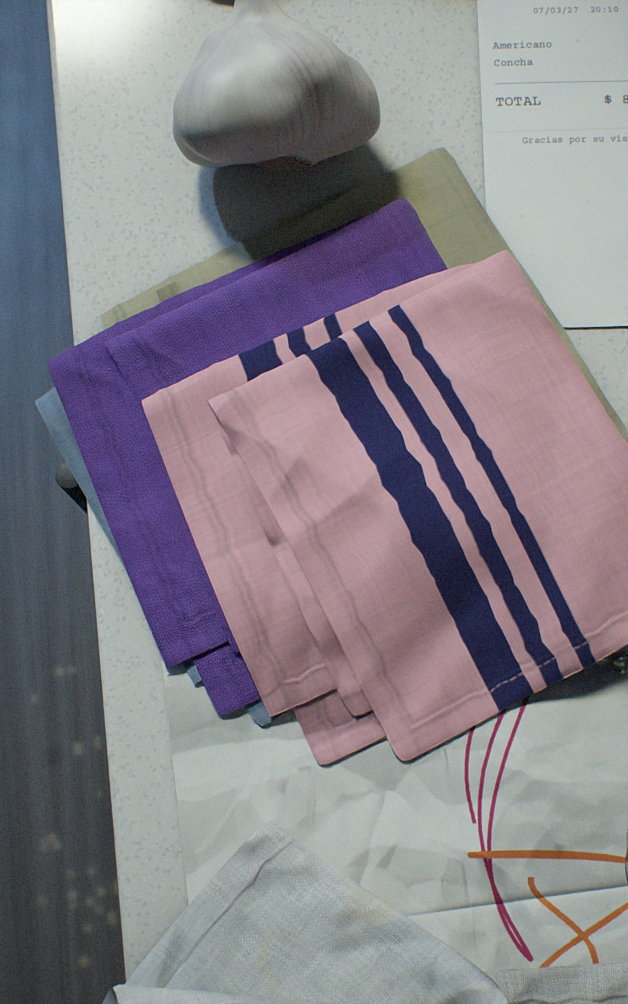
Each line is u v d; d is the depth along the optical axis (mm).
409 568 414
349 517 416
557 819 410
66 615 1289
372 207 447
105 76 471
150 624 424
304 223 446
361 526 415
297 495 418
